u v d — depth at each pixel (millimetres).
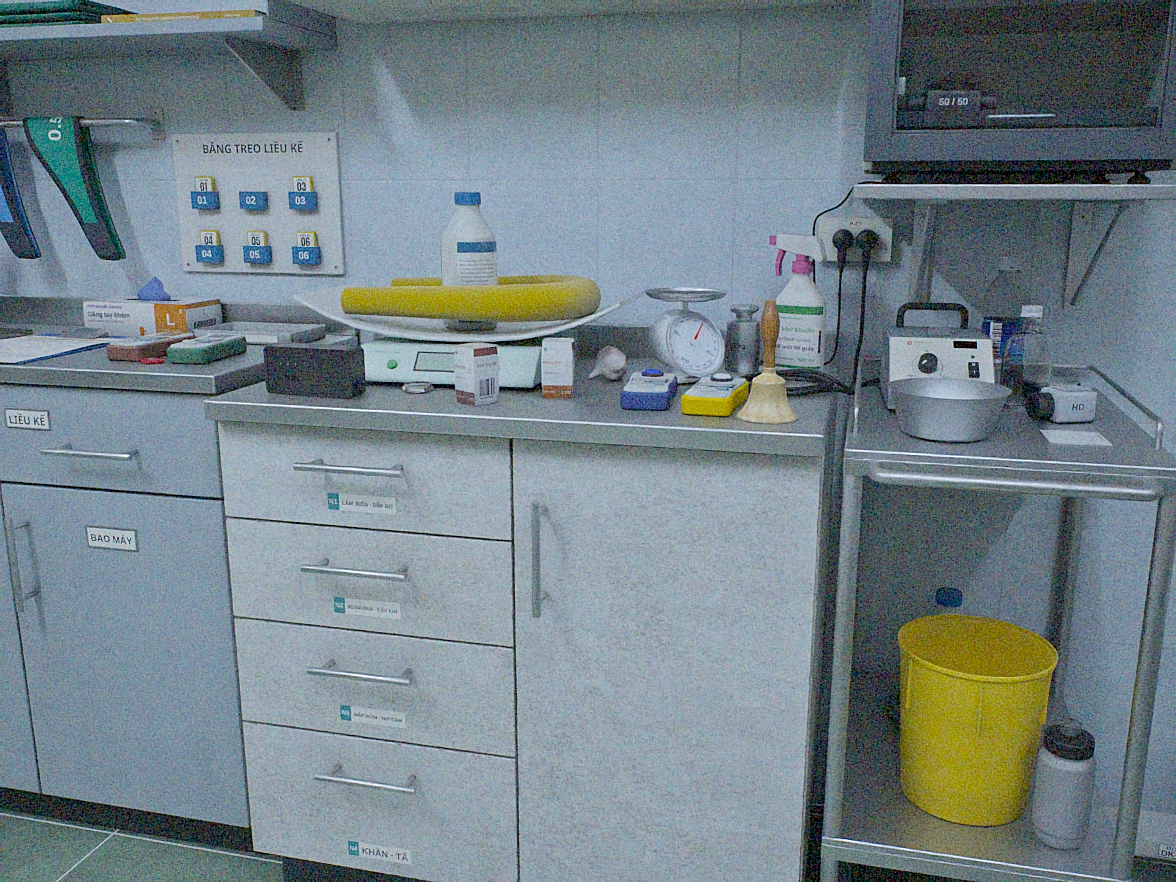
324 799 1708
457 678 1594
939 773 1509
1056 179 1738
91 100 2148
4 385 1771
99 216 2104
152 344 1808
